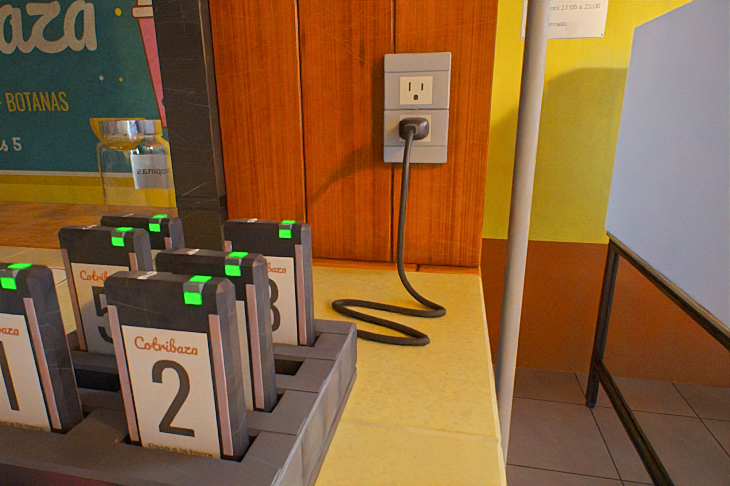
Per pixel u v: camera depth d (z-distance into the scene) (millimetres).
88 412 213
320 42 502
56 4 2114
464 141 499
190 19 507
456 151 504
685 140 1118
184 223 581
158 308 171
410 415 277
